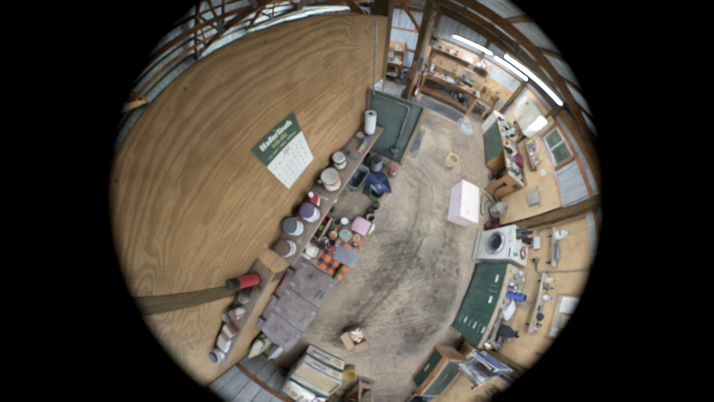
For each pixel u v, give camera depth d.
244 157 0.451
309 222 1.005
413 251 2.159
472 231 2.229
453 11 1.154
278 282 1.278
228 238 0.504
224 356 0.369
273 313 1.145
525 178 1.697
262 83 0.351
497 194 2.398
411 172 2.772
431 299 1.793
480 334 0.897
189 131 0.212
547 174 1.131
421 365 1.188
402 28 2.704
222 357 0.347
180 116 0.168
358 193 1.631
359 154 1.245
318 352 1.355
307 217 0.885
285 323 1.104
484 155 3.023
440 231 2.274
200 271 0.359
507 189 2.091
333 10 2.539
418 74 2.984
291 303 1.219
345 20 0.408
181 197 0.248
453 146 3.100
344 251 1.362
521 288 0.978
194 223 0.315
